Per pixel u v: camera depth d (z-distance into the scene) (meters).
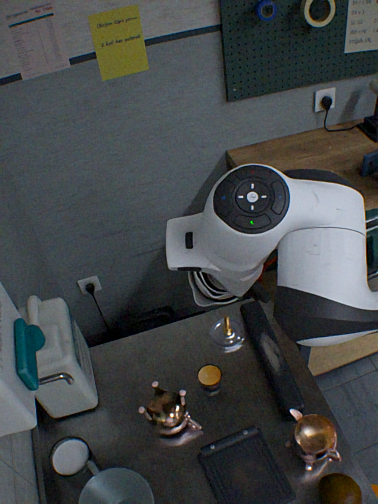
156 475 0.827
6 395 0.533
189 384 0.962
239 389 0.938
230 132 1.576
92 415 0.936
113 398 0.960
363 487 0.751
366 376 1.853
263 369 0.964
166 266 1.934
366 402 1.769
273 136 1.636
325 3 1.304
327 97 1.546
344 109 1.637
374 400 1.768
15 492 0.674
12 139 1.362
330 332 0.421
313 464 0.800
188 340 1.044
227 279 0.633
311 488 0.768
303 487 0.772
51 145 1.418
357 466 0.782
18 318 0.648
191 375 0.978
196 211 1.777
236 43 1.330
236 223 0.411
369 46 1.448
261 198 0.411
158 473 0.830
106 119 1.414
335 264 0.427
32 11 1.123
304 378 0.934
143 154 1.540
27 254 1.397
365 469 1.572
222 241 0.441
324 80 1.501
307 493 0.762
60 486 0.828
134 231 1.757
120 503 0.794
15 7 1.102
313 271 0.431
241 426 0.878
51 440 0.902
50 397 0.865
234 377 0.960
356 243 0.439
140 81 1.359
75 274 1.819
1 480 0.639
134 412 0.930
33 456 0.829
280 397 0.878
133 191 1.631
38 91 1.285
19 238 1.346
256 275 0.612
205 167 1.648
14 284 1.138
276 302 0.463
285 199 0.408
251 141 1.626
